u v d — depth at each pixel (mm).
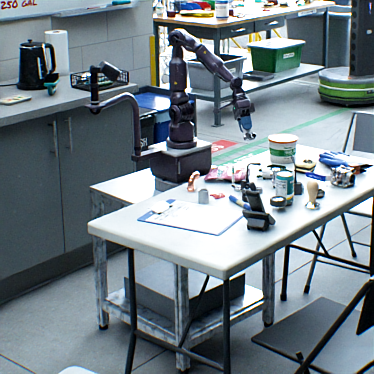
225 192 3089
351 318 2748
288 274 4087
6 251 3693
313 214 2867
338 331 2665
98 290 3522
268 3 7552
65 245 3974
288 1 7949
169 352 3380
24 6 4257
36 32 4361
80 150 3956
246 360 3318
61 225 3933
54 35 4271
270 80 7381
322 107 7391
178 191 3102
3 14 4162
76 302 3807
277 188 2938
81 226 4039
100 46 4741
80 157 3963
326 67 7997
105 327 3557
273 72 7684
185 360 3203
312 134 6538
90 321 3633
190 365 3284
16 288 3856
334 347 2569
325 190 3104
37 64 4006
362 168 3295
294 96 7813
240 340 3471
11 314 3696
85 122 3953
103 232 2764
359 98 7305
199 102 7599
